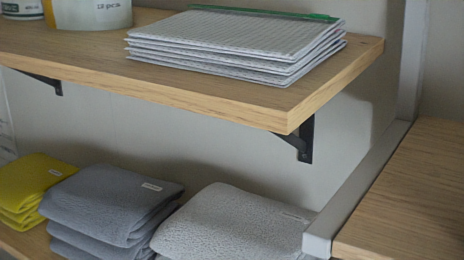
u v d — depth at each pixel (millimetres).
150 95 462
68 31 650
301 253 584
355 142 665
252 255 562
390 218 392
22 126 1122
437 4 536
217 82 451
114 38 603
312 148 700
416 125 547
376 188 433
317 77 458
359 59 512
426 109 592
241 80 454
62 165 940
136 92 471
